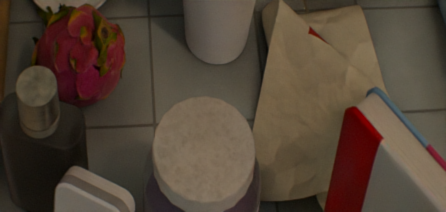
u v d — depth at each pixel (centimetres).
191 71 94.3
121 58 86.1
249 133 76.2
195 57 95.1
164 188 74.4
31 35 95.1
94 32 84.5
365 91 91.2
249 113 92.4
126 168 88.7
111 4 97.5
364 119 67.9
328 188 83.7
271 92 92.0
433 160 66.9
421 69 96.2
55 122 78.0
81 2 96.9
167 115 76.5
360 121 68.0
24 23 95.8
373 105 68.9
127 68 94.0
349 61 95.0
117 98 92.3
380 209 70.4
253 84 94.0
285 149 89.3
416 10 99.7
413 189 66.0
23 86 76.0
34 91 75.9
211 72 94.4
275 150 89.4
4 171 87.7
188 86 93.4
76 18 85.3
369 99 69.2
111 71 85.0
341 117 89.6
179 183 73.7
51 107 76.3
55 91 76.0
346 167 71.9
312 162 86.8
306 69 92.3
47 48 86.6
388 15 99.1
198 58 95.0
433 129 92.9
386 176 67.9
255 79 94.3
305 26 93.2
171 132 75.8
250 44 96.2
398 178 66.9
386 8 99.5
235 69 94.7
